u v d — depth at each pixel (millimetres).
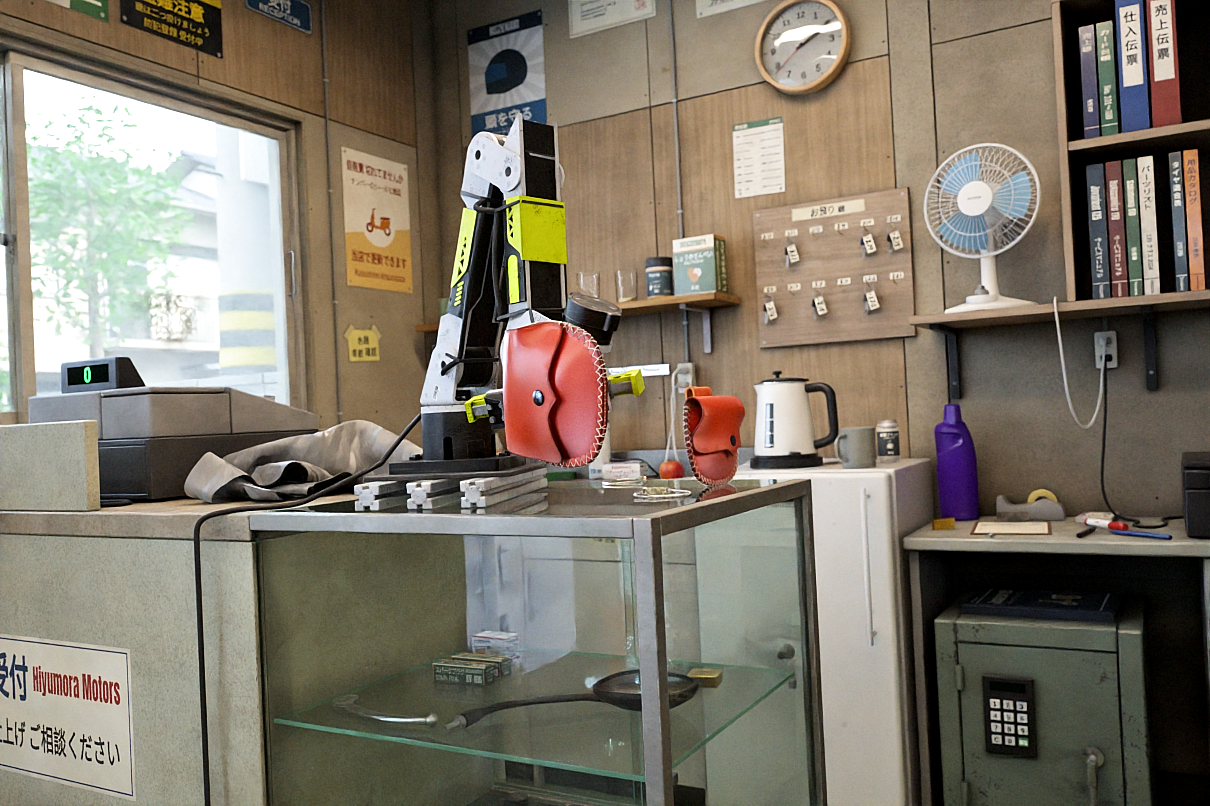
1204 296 2041
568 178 3120
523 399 909
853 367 2679
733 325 2850
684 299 2703
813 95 2725
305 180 2850
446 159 3358
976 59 2513
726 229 2858
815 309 2691
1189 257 2074
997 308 2241
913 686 2266
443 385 1246
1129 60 2116
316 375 2853
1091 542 1993
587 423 886
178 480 1500
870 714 2176
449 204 3354
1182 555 1914
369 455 1562
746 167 2822
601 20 3051
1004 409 2489
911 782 2206
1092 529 2114
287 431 1702
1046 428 2442
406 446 1541
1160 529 2112
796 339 2739
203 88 2558
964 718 2133
